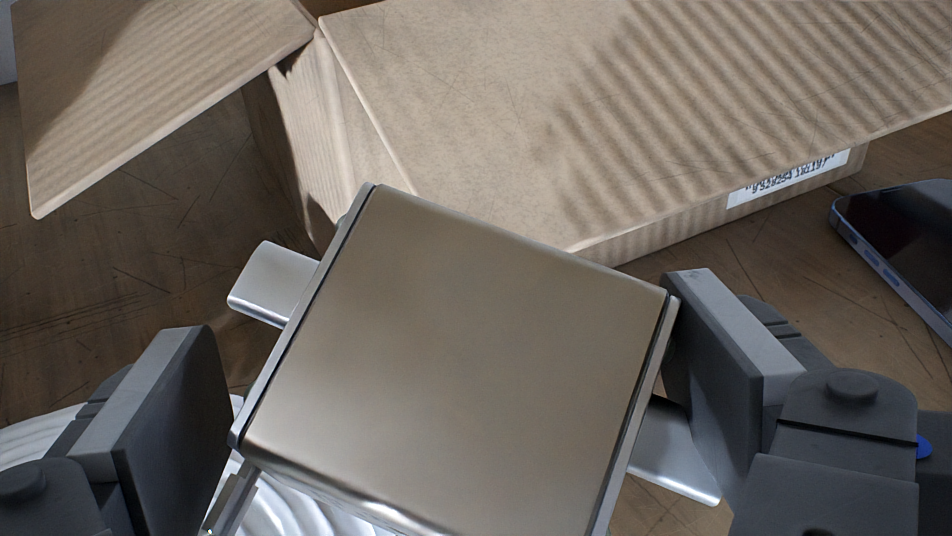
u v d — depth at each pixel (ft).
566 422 0.341
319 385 0.348
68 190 0.703
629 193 0.629
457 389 0.347
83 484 0.264
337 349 0.354
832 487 0.200
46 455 0.316
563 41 0.717
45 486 0.265
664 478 0.374
